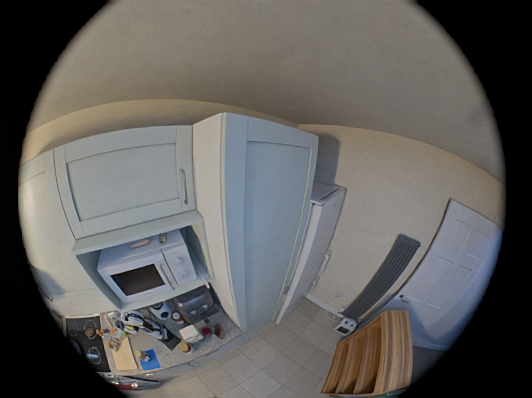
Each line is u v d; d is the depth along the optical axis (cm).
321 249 104.4
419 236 63.9
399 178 77.2
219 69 34.3
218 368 60.5
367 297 95.7
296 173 55.8
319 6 6.9
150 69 22.9
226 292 56.0
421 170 60.2
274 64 31.6
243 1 7.5
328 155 123.5
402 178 75.1
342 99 49.3
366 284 104.1
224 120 28.6
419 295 46.2
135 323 27.9
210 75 37.9
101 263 24.3
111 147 25.4
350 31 10.6
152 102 48.9
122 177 31.4
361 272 109.5
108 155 25.6
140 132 31.8
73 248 12.7
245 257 48.1
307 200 69.2
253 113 97.6
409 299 54.0
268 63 31.2
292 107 79.5
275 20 12.8
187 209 52.9
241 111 90.1
